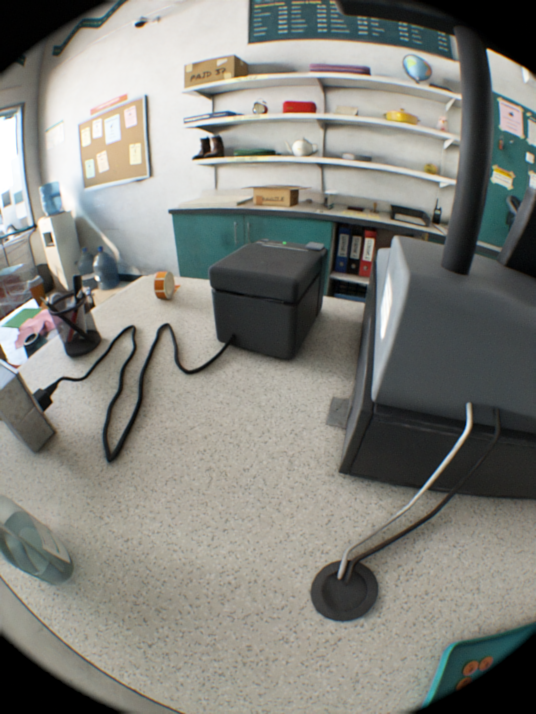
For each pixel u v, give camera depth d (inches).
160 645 5.78
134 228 102.64
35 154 88.84
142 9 39.24
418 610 6.59
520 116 30.58
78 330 17.59
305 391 16.03
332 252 70.21
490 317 6.27
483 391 7.57
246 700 4.19
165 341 19.95
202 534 9.63
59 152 88.05
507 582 6.22
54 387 13.63
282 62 52.89
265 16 41.80
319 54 48.55
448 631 5.45
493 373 7.10
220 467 12.16
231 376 17.03
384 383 8.76
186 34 49.33
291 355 17.69
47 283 115.87
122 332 20.64
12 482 9.99
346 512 10.36
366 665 5.13
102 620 6.07
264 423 14.22
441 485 10.13
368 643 5.90
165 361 18.13
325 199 70.29
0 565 6.23
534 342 6.00
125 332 20.98
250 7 39.58
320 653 5.81
